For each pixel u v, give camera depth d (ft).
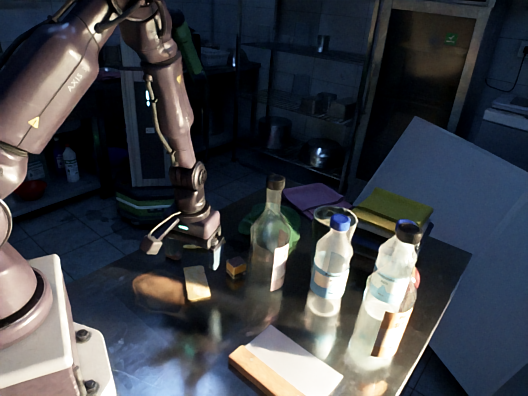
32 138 1.212
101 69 8.922
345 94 9.878
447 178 5.448
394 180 6.319
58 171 8.590
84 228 7.573
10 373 1.222
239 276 2.600
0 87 1.125
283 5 10.169
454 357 4.501
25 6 7.846
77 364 1.503
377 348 1.917
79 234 7.382
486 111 6.112
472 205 4.971
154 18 1.376
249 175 10.326
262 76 11.441
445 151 5.627
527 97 6.985
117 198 7.594
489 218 4.705
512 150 6.046
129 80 6.416
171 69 1.550
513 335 4.009
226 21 11.629
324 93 9.521
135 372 1.909
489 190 4.823
